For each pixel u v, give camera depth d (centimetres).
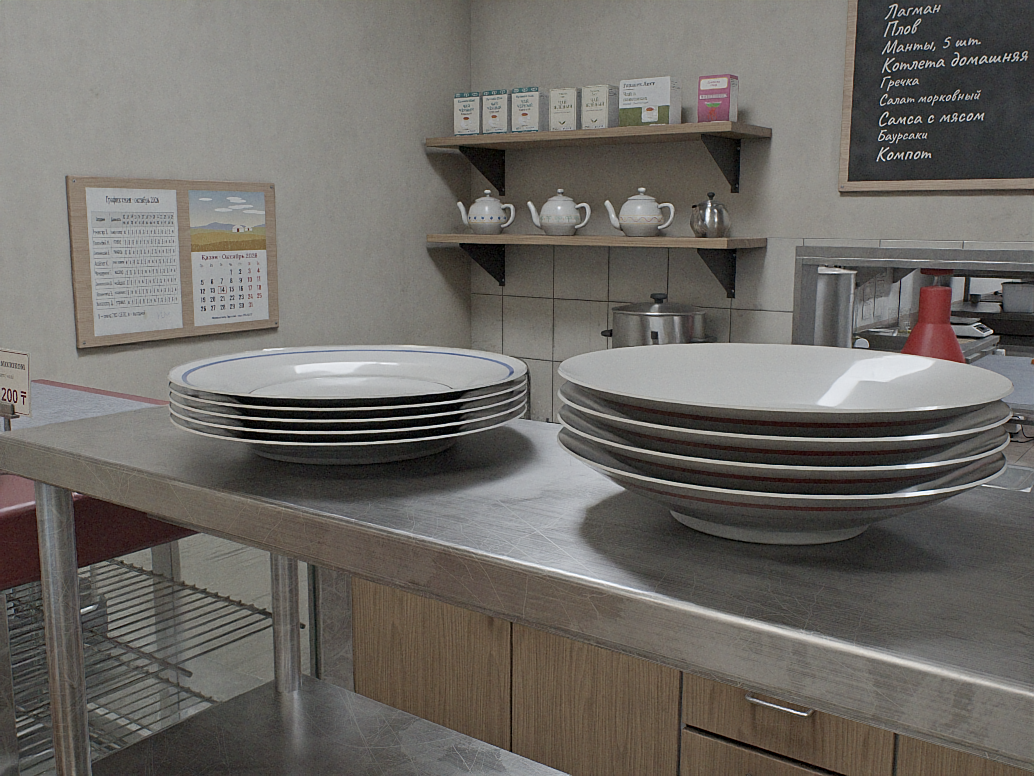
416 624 293.8
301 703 92.2
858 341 617.1
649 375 58.8
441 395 61.6
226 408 66.8
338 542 52.8
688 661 41.4
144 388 244.6
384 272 307.5
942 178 248.9
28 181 216.8
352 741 85.6
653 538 49.5
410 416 59.5
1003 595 42.1
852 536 49.4
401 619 297.1
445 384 73.7
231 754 83.5
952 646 37.1
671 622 41.6
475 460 65.2
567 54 308.7
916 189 252.8
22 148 215.0
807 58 266.4
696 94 285.9
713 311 291.3
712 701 239.5
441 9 316.4
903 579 44.0
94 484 65.8
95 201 227.8
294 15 270.1
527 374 319.6
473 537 49.6
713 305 291.1
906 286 762.7
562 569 45.1
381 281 306.8
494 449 68.3
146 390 245.1
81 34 223.0
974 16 240.2
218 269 256.5
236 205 259.0
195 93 247.9
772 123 274.1
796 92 269.3
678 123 277.8
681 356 61.4
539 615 45.6
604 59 301.5
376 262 304.3
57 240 223.3
